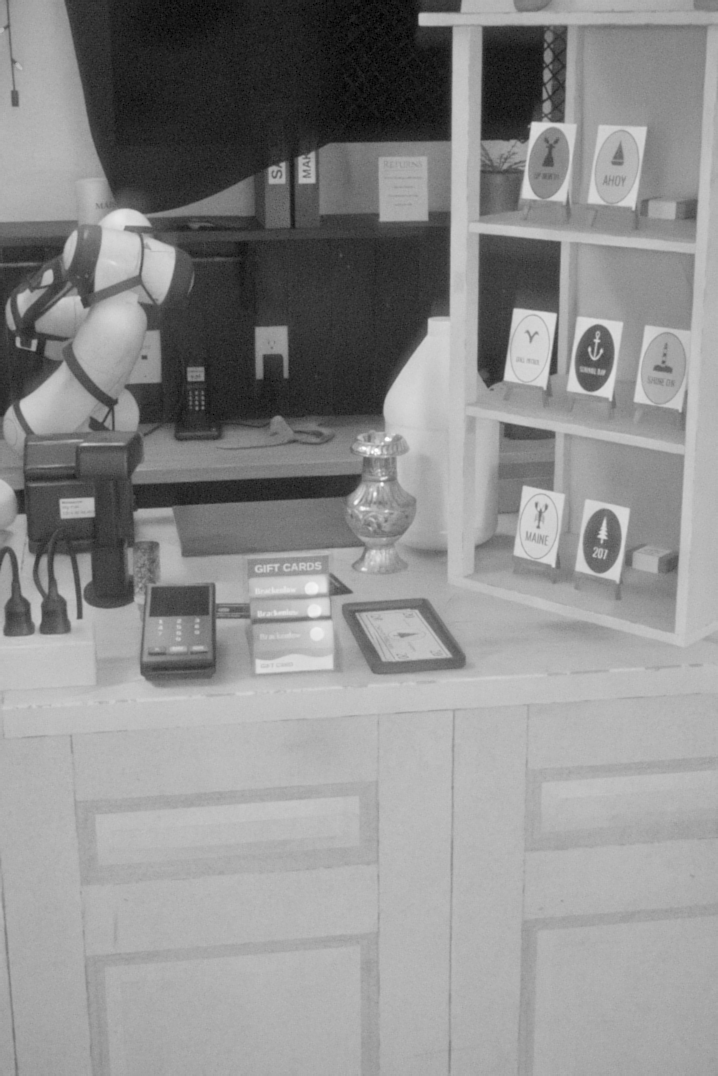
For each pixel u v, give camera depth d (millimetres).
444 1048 1981
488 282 3700
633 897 1958
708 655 1836
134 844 1844
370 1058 1976
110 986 1898
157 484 3703
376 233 3374
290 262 3622
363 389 3731
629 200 1834
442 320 2155
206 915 1882
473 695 1782
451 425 2010
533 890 1935
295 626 1781
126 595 2014
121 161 3178
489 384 3649
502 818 1901
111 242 2727
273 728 1826
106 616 1969
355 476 3399
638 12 1688
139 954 1889
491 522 2206
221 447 3459
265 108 3153
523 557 2048
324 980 1931
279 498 3754
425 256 3662
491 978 1962
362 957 1937
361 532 2099
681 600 1846
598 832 1934
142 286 2743
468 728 1861
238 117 3171
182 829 1847
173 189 3193
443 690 1776
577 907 1951
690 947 1991
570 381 1943
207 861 1871
